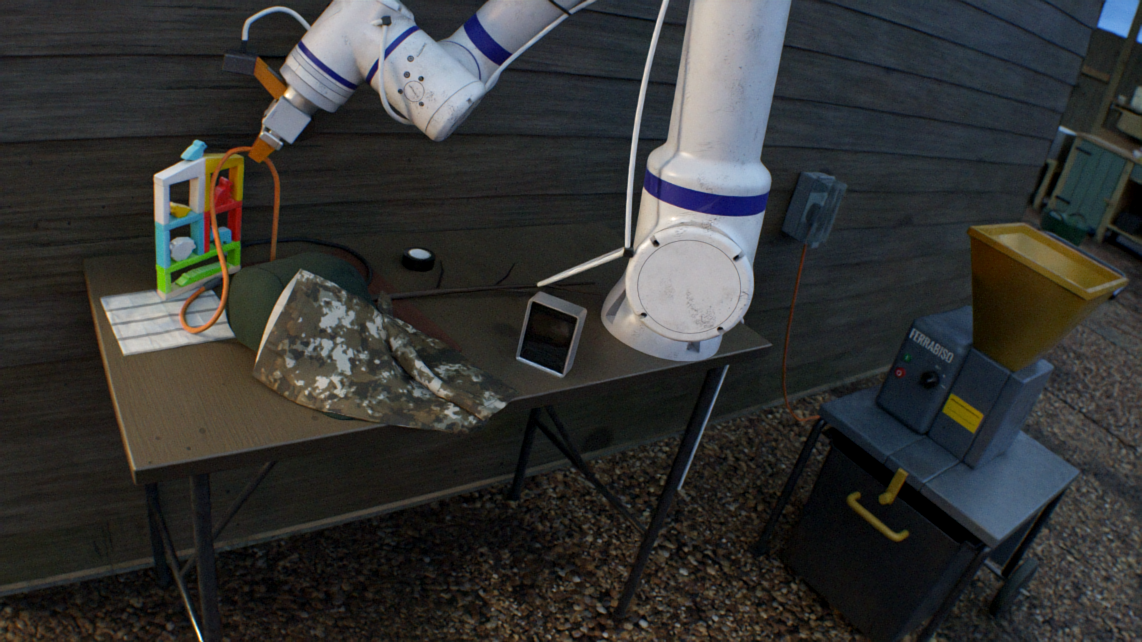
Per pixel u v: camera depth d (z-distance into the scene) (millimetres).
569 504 1949
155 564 1377
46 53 920
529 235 1528
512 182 1516
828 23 1816
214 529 1160
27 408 1141
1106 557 2184
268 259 1208
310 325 922
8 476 1168
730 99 895
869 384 2896
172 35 1018
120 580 1389
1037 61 2580
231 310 962
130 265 1091
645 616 1667
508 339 1164
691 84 910
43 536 1268
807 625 1732
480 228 1529
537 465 2007
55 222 1046
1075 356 3701
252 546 1574
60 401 1174
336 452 1597
